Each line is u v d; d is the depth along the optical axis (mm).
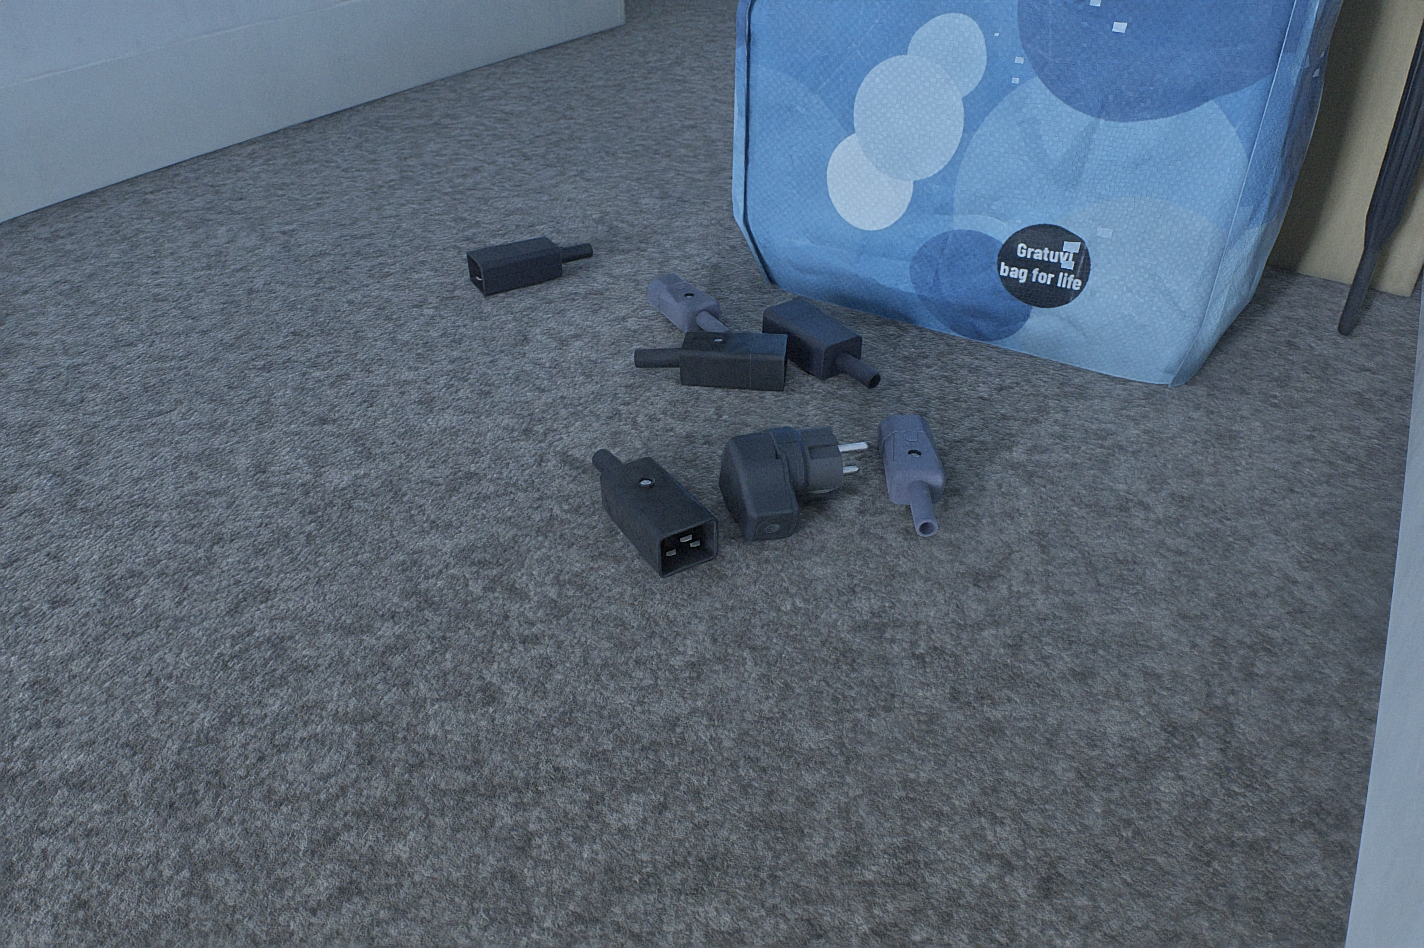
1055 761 383
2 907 332
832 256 671
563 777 380
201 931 327
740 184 691
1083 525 502
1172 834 354
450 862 350
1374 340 664
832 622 447
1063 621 446
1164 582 466
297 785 377
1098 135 536
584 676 422
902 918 331
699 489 531
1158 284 570
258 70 1047
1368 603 451
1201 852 347
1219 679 415
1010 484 531
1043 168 559
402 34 1188
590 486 534
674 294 677
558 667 427
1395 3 635
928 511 485
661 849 354
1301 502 515
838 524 505
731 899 337
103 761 385
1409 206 689
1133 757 383
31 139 878
